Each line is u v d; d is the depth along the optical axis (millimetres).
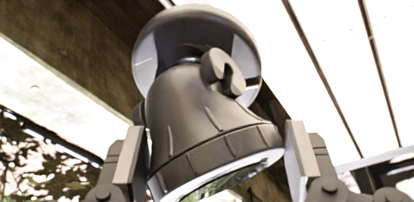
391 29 634
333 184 143
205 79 182
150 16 982
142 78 220
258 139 166
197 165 160
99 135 976
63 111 878
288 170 181
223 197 1413
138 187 165
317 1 566
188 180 160
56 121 906
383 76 744
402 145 999
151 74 217
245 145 162
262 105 2268
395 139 962
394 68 722
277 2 559
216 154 160
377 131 917
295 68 687
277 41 626
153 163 177
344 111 825
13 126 928
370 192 1652
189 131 169
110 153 174
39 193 1236
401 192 141
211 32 202
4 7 746
